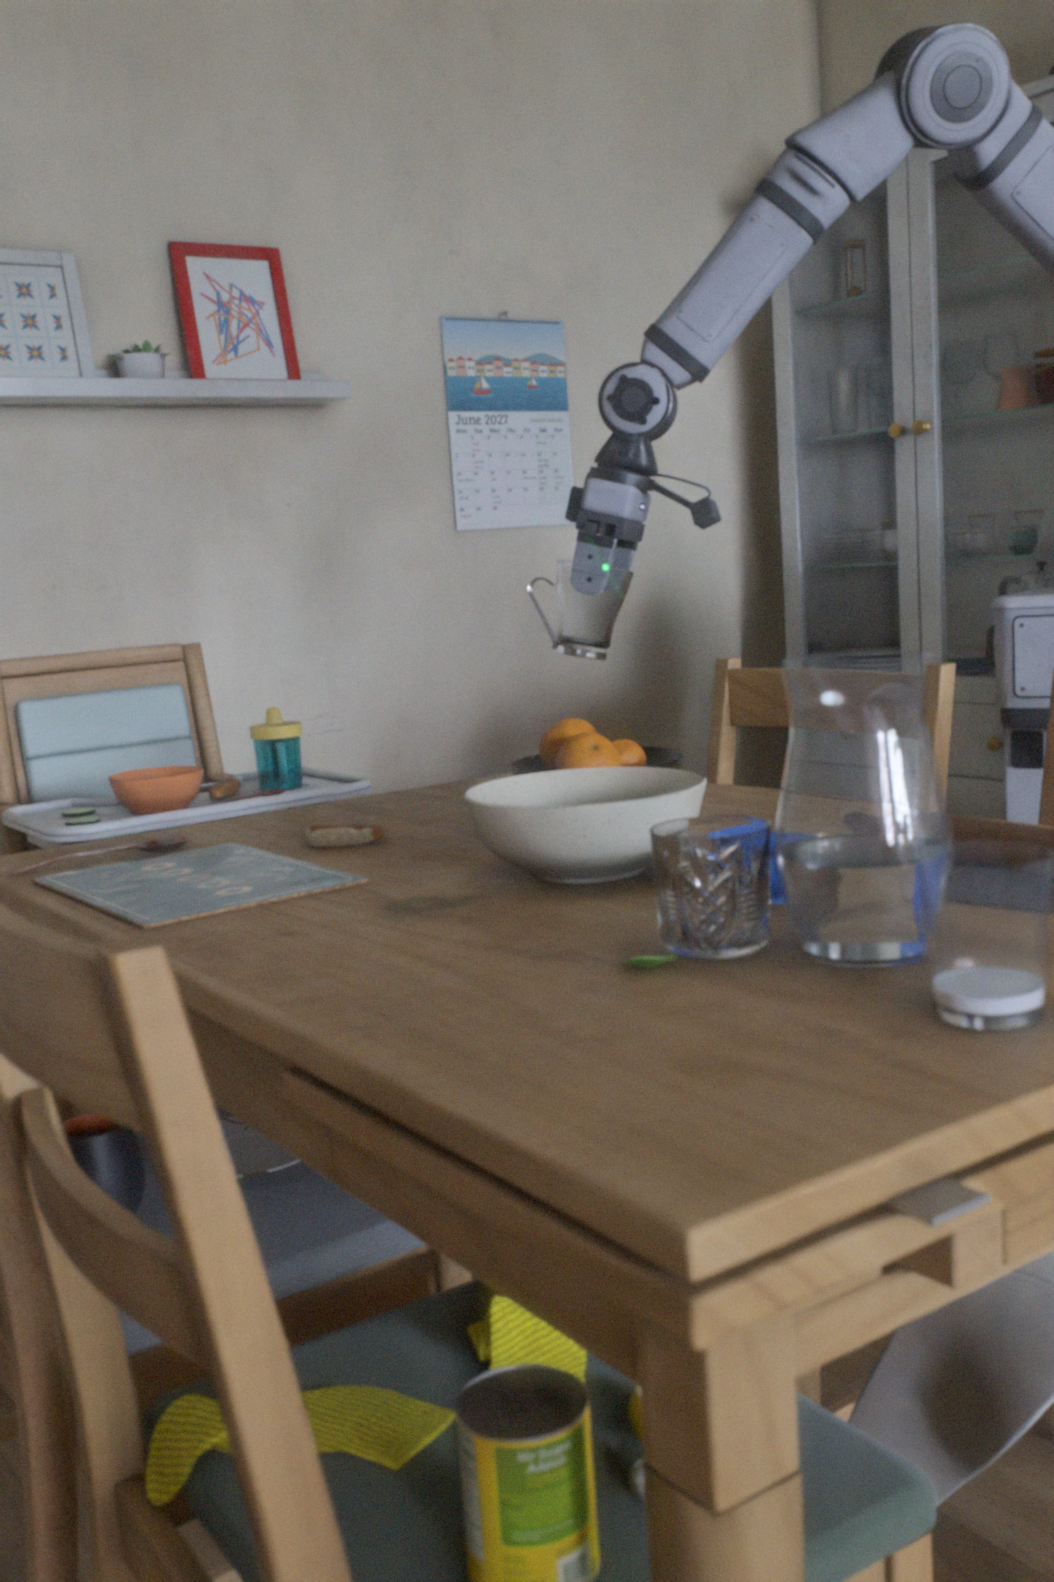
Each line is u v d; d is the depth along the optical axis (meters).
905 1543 0.893
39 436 2.536
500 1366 1.055
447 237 2.949
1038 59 2.996
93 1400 1.005
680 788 1.360
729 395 3.396
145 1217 1.360
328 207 2.800
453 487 3.001
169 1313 0.710
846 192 1.455
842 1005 0.900
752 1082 0.781
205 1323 0.658
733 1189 0.653
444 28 2.906
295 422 2.799
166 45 2.602
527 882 1.304
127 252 2.594
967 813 2.982
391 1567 0.862
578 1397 0.841
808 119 3.460
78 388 2.448
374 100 2.835
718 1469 0.689
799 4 3.415
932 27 1.423
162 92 2.605
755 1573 0.710
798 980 0.957
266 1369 0.667
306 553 2.835
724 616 3.444
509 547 3.094
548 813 1.218
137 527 2.646
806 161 1.433
